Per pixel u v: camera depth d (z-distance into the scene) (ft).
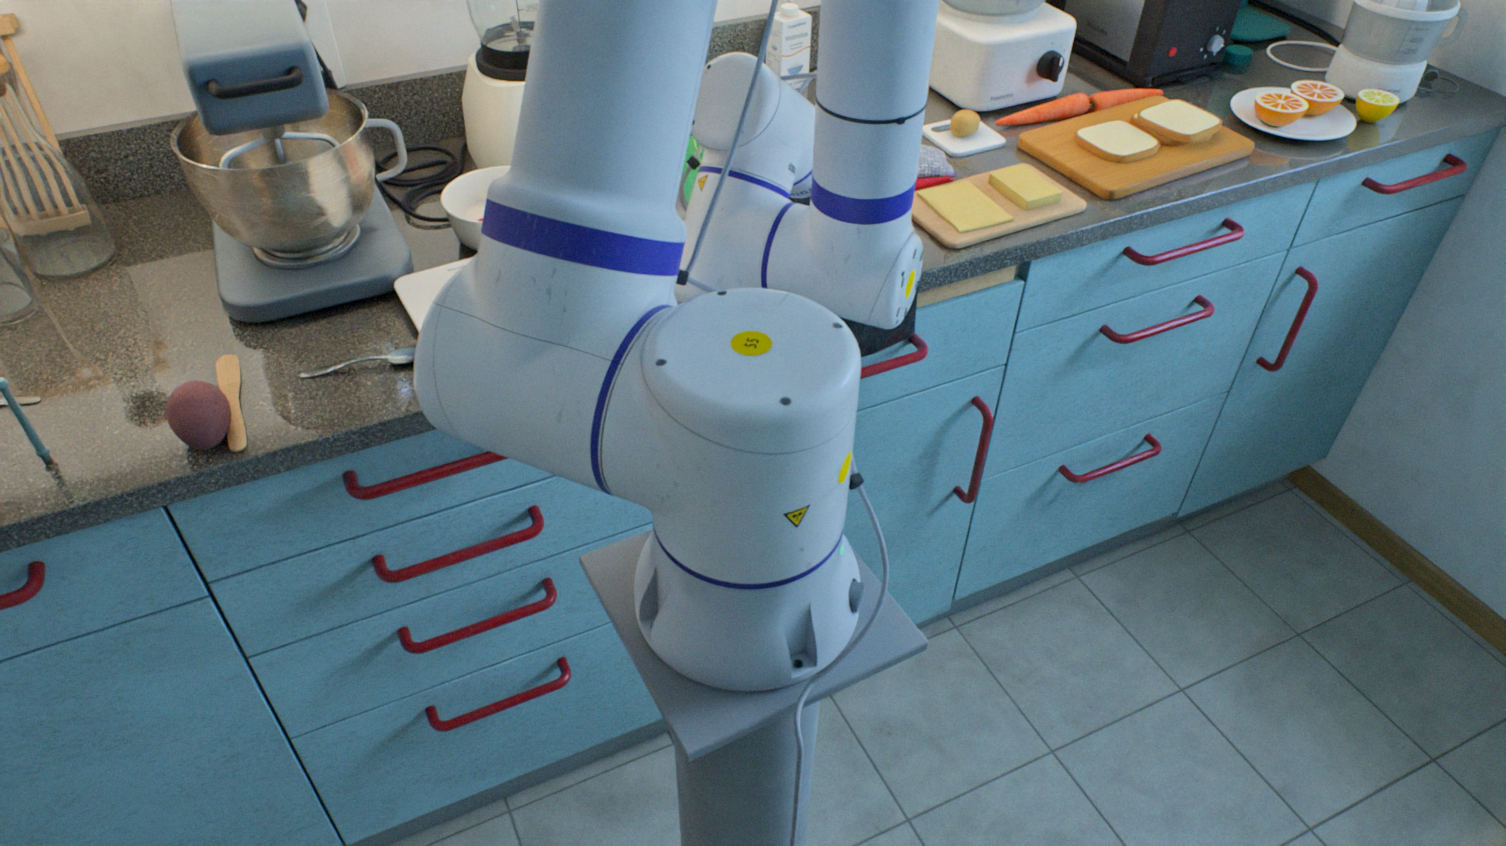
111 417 3.581
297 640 4.138
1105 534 6.600
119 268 4.277
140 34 4.375
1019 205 4.630
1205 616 6.731
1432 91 5.618
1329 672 6.412
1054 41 5.266
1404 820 5.690
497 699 4.914
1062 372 5.285
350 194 3.904
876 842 5.580
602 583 3.051
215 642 3.941
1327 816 5.707
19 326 3.973
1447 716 6.184
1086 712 6.190
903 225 3.183
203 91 3.413
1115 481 6.230
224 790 4.474
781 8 5.388
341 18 4.676
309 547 3.856
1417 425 6.650
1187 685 6.338
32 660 3.629
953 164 4.995
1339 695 6.289
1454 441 6.452
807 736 3.261
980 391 5.080
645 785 5.820
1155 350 5.536
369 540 3.962
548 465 2.620
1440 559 6.772
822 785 5.826
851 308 3.320
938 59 5.441
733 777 3.239
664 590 2.791
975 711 6.190
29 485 3.332
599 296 2.481
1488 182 5.830
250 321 3.954
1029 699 6.255
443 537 4.120
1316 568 7.042
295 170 3.690
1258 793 5.806
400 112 4.985
